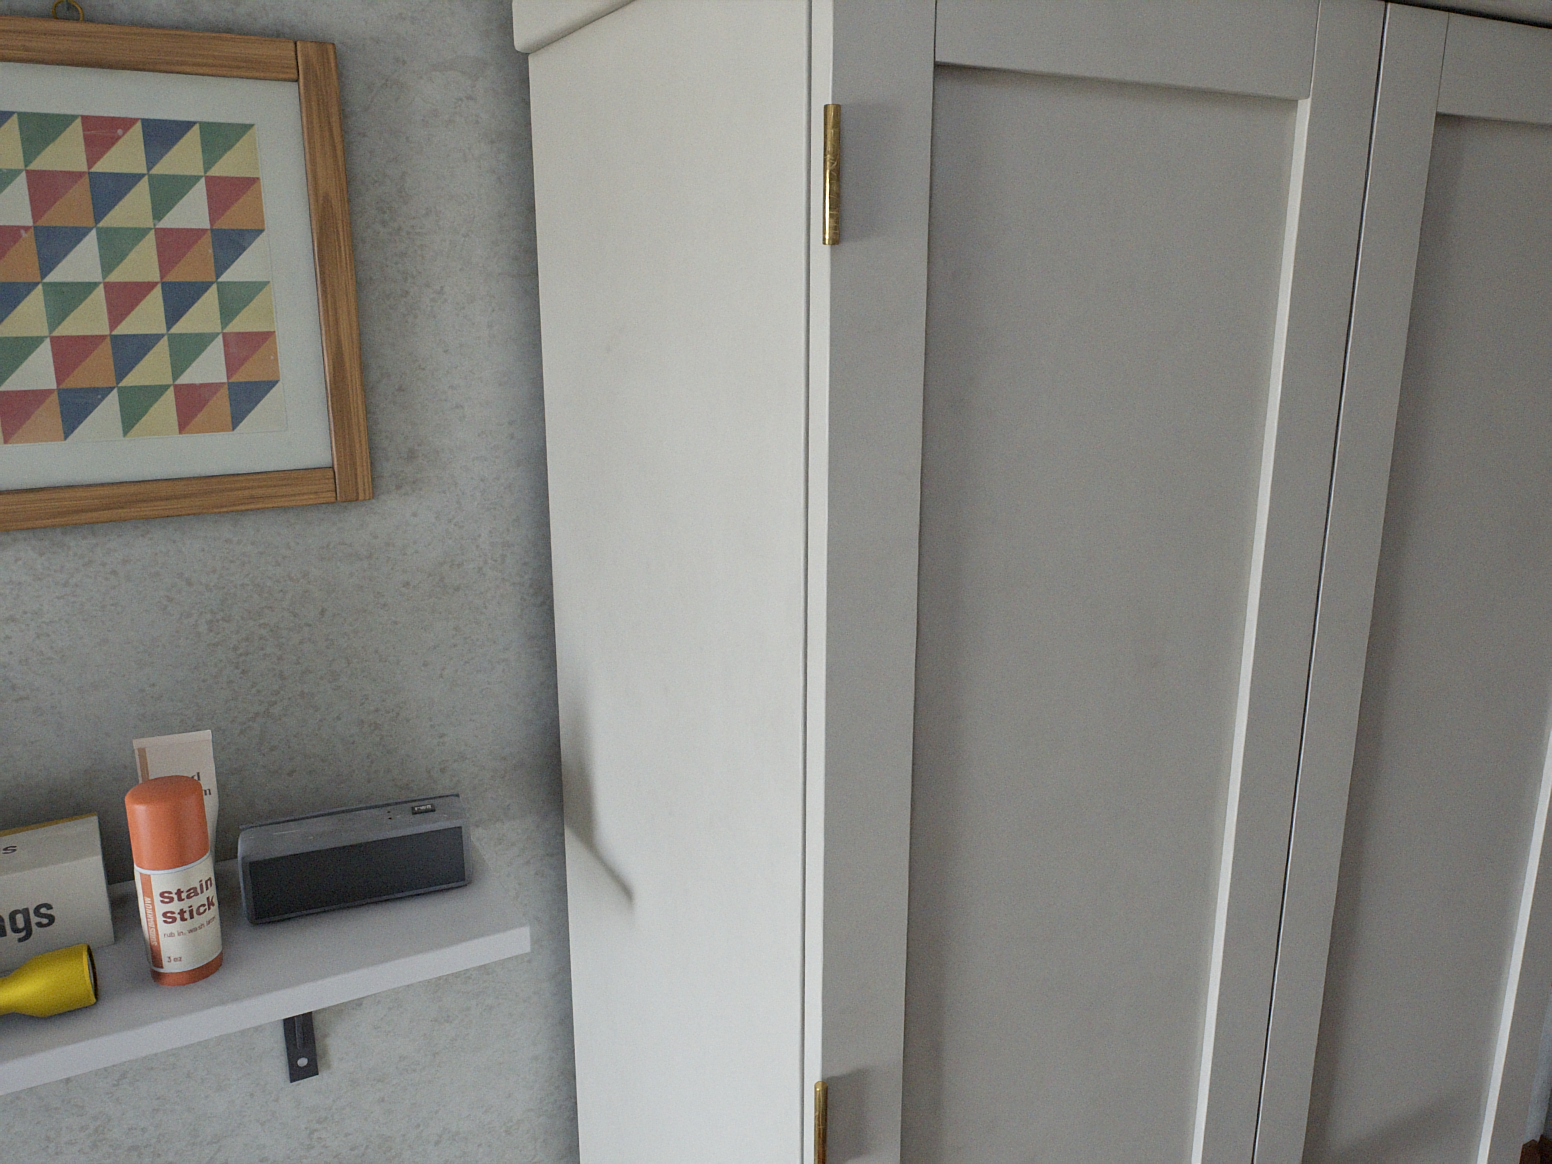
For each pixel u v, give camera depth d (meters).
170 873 0.785
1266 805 0.846
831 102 0.568
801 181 0.595
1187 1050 0.877
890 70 0.579
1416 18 0.747
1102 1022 0.823
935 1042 0.749
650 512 0.818
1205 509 0.763
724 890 0.783
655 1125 0.961
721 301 0.687
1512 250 0.858
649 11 0.726
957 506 0.666
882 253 0.599
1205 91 0.688
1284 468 0.778
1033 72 0.623
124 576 0.899
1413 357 0.830
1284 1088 0.935
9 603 0.866
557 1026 1.166
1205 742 0.812
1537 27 0.806
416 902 0.911
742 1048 0.788
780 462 0.648
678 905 0.859
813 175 0.588
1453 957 1.032
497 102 0.954
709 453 0.725
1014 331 0.659
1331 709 0.859
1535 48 0.809
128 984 0.806
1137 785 0.788
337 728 1.000
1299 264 0.744
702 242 0.700
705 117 0.678
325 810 0.926
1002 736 0.720
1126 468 0.722
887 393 0.618
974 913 0.741
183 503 0.891
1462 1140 1.111
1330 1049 0.970
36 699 0.888
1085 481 0.708
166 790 0.787
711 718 0.769
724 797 0.766
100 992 0.797
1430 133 0.776
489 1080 1.142
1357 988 0.969
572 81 0.851
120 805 0.932
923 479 0.651
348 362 0.925
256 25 0.863
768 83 0.612
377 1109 1.093
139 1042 0.762
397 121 0.922
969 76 0.610
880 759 0.668
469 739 1.058
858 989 0.698
